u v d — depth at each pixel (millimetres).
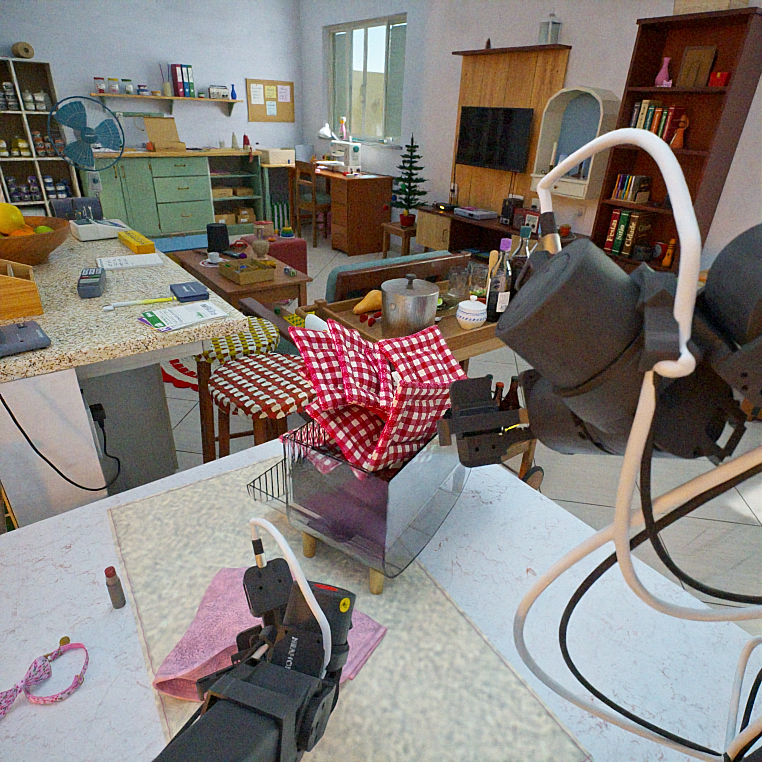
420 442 729
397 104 5166
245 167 6097
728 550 1867
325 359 764
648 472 239
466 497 941
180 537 823
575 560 285
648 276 231
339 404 727
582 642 690
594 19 3309
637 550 1850
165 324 973
